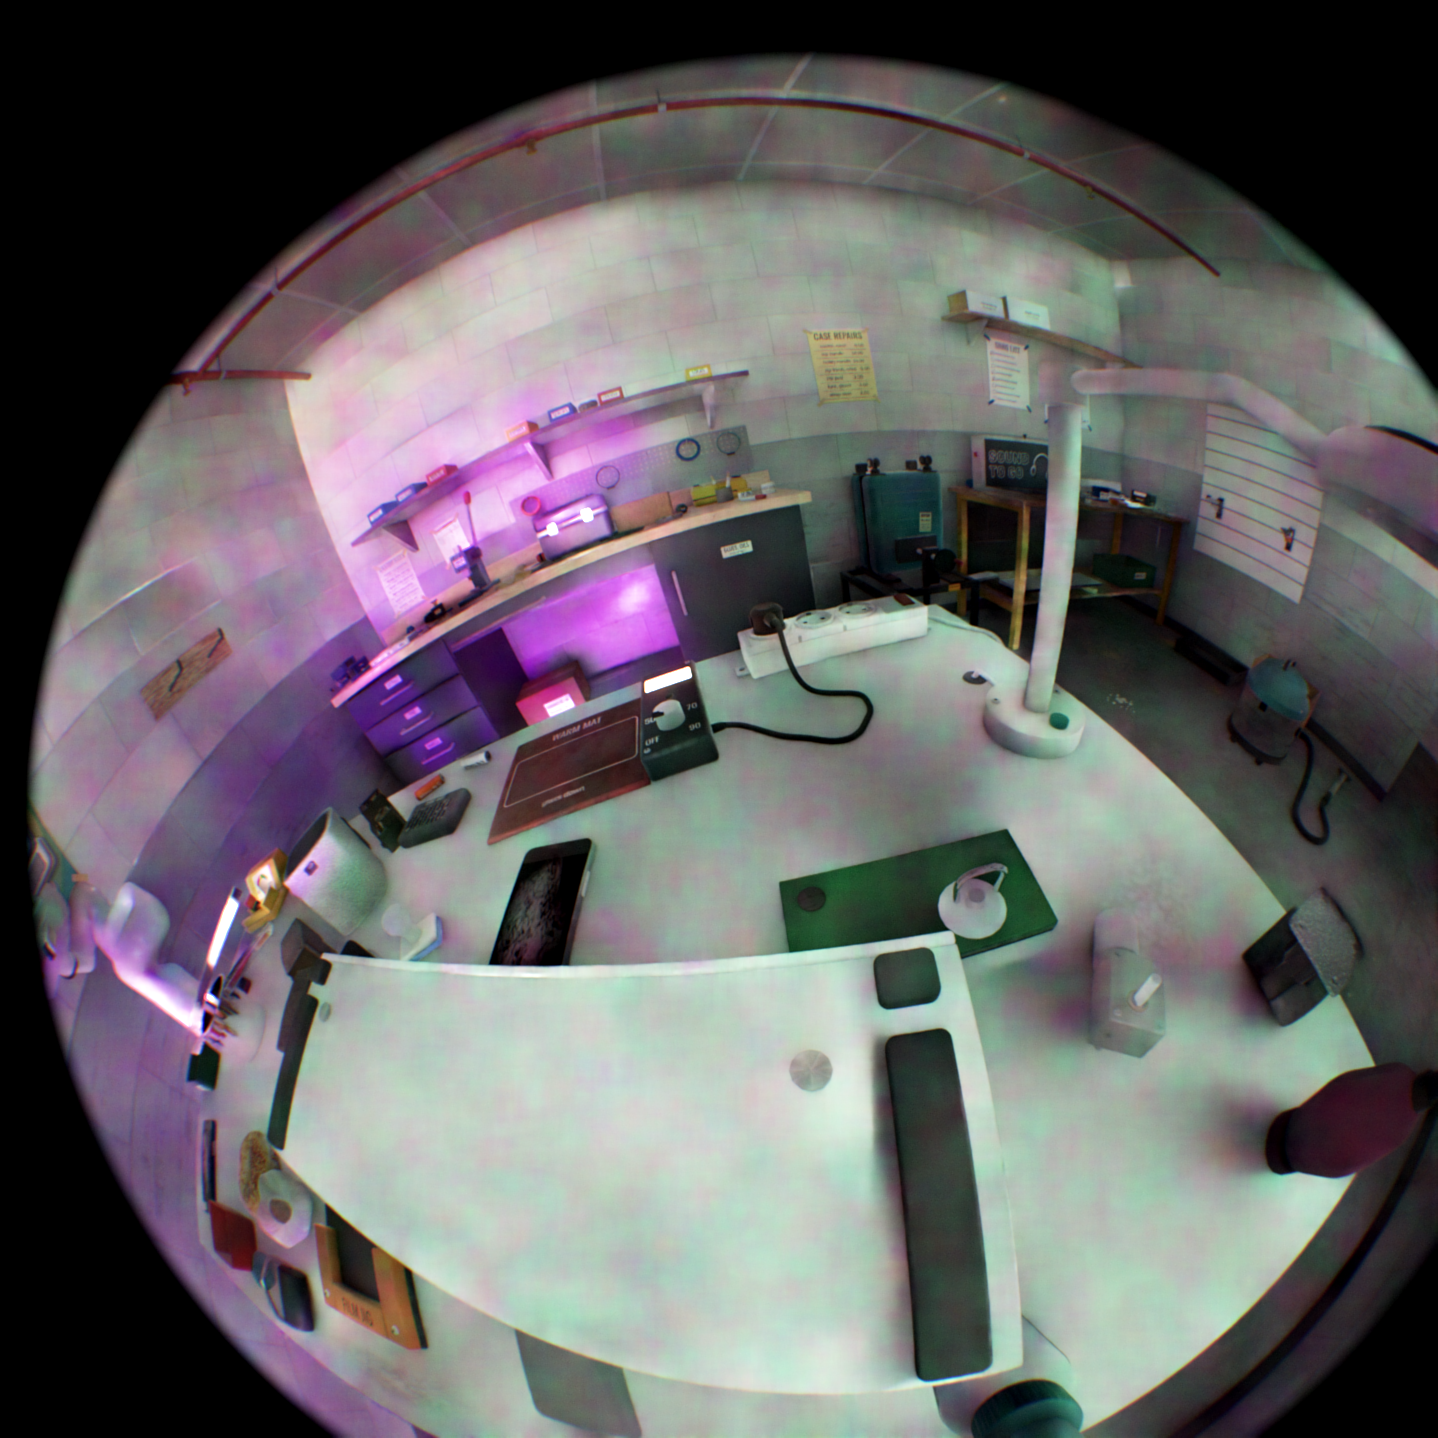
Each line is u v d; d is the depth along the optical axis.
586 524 1.241
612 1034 0.054
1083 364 1.260
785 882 0.264
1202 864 0.222
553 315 0.771
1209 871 0.217
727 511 1.244
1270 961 0.139
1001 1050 0.185
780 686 0.446
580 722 0.467
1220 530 1.370
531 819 0.360
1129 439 1.597
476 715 1.444
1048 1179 0.135
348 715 1.222
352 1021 0.056
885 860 0.263
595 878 0.305
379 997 0.060
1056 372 0.132
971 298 0.920
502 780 0.427
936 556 1.466
